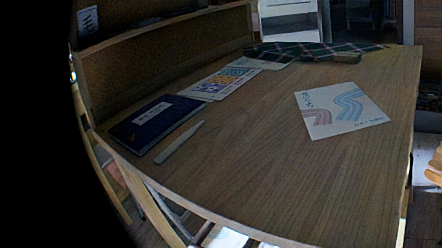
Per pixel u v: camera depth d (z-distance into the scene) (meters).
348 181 0.329
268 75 0.682
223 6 0.730
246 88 0.594
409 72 0.723
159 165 0.280
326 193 0.304
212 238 0.560
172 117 0.398
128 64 0.429
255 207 0.261
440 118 1.648
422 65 2.359
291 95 0.573
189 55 0.671
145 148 0.298
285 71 0.715
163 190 0.247
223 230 0.608
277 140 0.406
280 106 0.520
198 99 0.509
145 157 0.283
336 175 0.339
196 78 0.630
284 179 0.319
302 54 0.851
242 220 0.237
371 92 0.602
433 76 2.378
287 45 0.957
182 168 0.292
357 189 0.315
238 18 0.925
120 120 0.352
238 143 0.383
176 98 0.477
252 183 0.301
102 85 0.331
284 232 0.234
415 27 2.276
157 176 0.256
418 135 1.669
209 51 0.766
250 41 1.010
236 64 0.746
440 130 1.670
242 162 0.339
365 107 0.531
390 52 0.899
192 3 0.676
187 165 0.302
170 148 0.322
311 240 0.230
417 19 2.257
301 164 0.354
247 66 0.732
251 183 0.301
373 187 0.320
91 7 0.272
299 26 2.008
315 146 0.400
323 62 0.795
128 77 0.426
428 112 1.651
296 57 0.810
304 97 0.565
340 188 0.315
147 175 0.248
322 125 0.460
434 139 1.625
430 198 1.147
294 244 0.228
